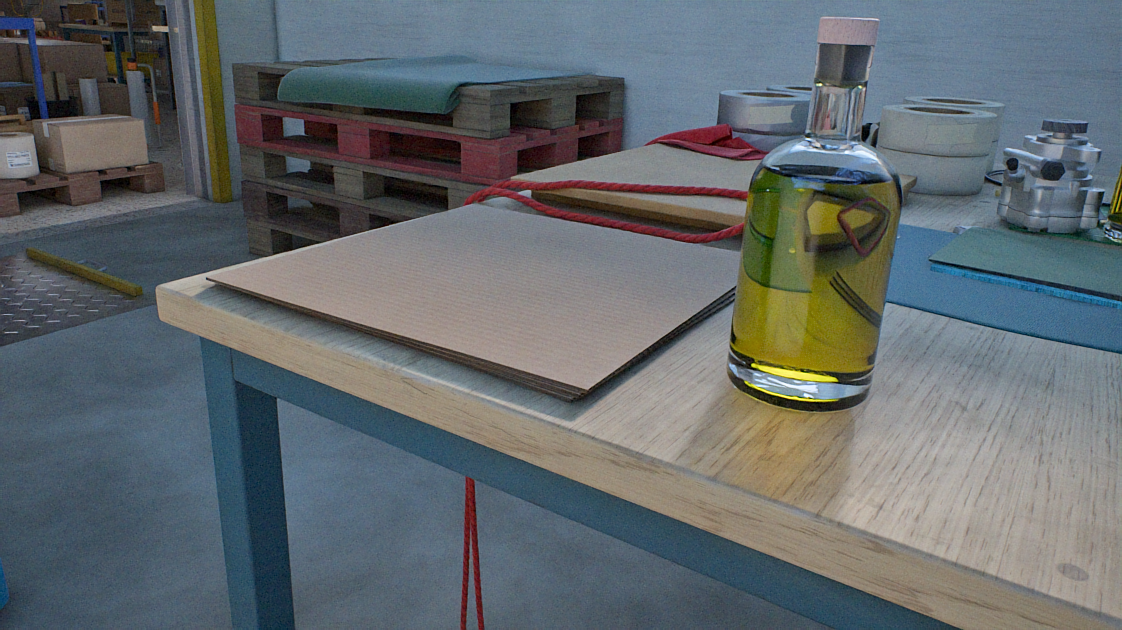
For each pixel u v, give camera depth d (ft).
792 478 1.323
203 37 12.502
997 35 7.929
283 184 10.103
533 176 3.096
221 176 13.219
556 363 1.631
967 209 3.290
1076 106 7.723
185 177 13.733
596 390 1.604
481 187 8.318
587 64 10.475
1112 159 7.673
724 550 1.409
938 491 1.302
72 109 15.809
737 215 2.621
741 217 2.613
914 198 3.458
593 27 10.296
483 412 1.553
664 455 1.378
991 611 1.114
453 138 8.464
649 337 1.777
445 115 9.775
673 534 1.460
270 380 2.027
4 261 10.023
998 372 1.757
